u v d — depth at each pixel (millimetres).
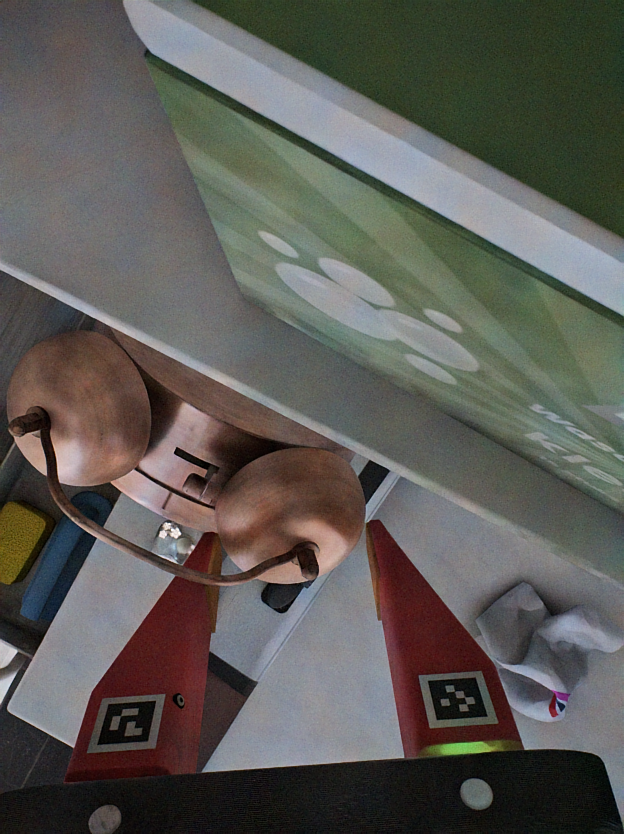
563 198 59
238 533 220
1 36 177
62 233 173
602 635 657
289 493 216
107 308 171
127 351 235
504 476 166
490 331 94
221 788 133
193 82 73
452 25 60
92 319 882
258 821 127
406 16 60
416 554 706
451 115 59
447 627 177
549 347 87
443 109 59
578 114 59
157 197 173
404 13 60
